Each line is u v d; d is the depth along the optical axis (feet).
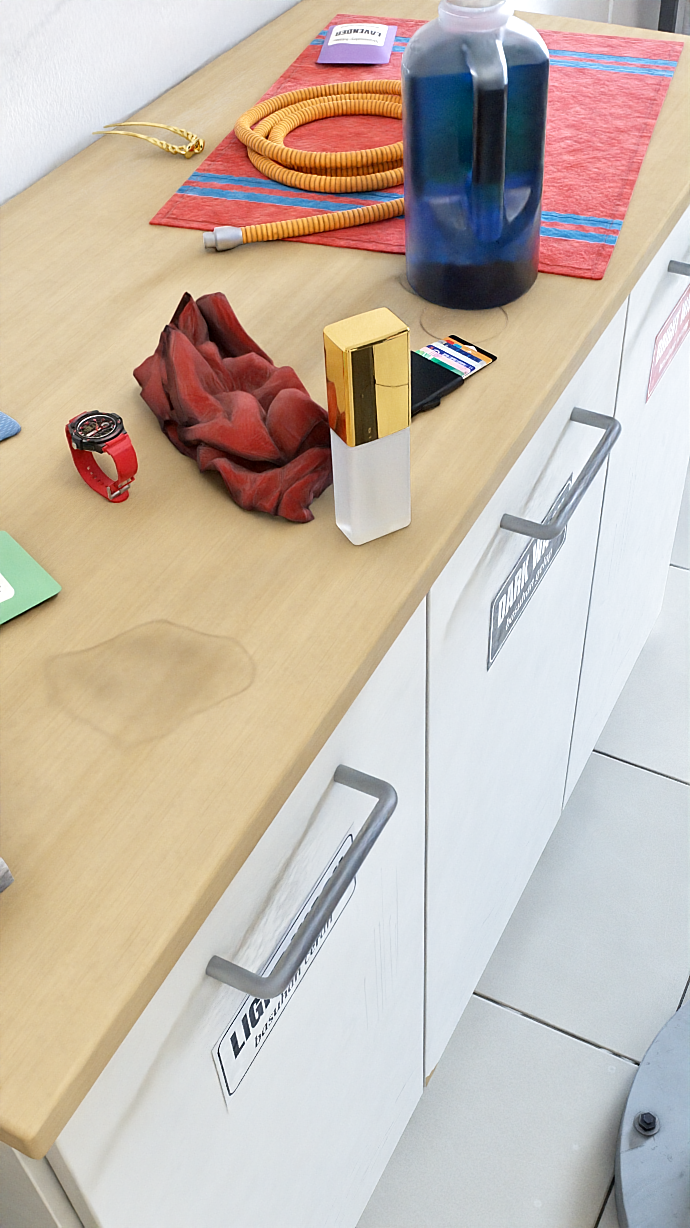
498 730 3.547
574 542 3.686
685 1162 4.154
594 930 4.964
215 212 3.344
